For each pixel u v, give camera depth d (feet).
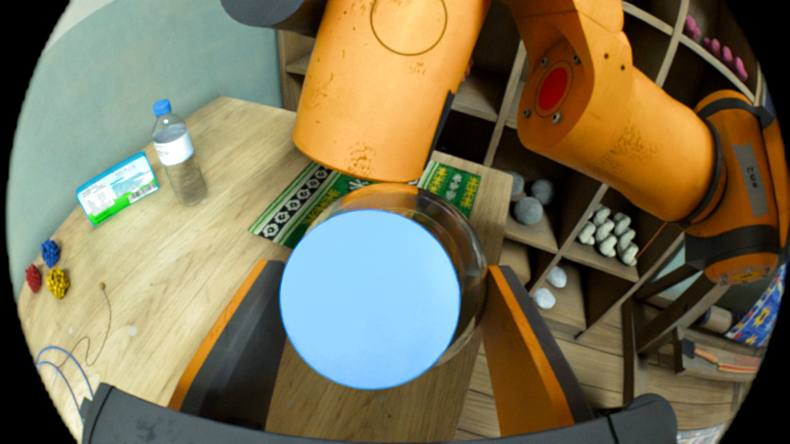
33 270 0.937
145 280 1.206
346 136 0.383
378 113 0.369
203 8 1.877
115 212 1.437
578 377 3.608
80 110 1.255
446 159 2.065
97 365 0.870
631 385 3.307
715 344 3.113
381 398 1.031
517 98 2.805
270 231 1.487
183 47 1.884
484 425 3.173
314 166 1.861
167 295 1.180
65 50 0.917
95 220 1.341
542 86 0.491
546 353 0.200
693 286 2.829
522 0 0.423
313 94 0.386
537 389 0.183
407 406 1.019
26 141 0.831
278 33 2.612
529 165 3.824
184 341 1.059
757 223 0.358
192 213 1.520
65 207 1.328
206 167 1.787
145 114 1.802
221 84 2.423
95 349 0.914
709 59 1.407
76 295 1.049
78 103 1.219
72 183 1.351
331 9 0.347
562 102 0.429
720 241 0.454
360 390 1.044
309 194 1.691
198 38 1.978
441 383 1.088
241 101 2.403
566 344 3.955
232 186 1.692
